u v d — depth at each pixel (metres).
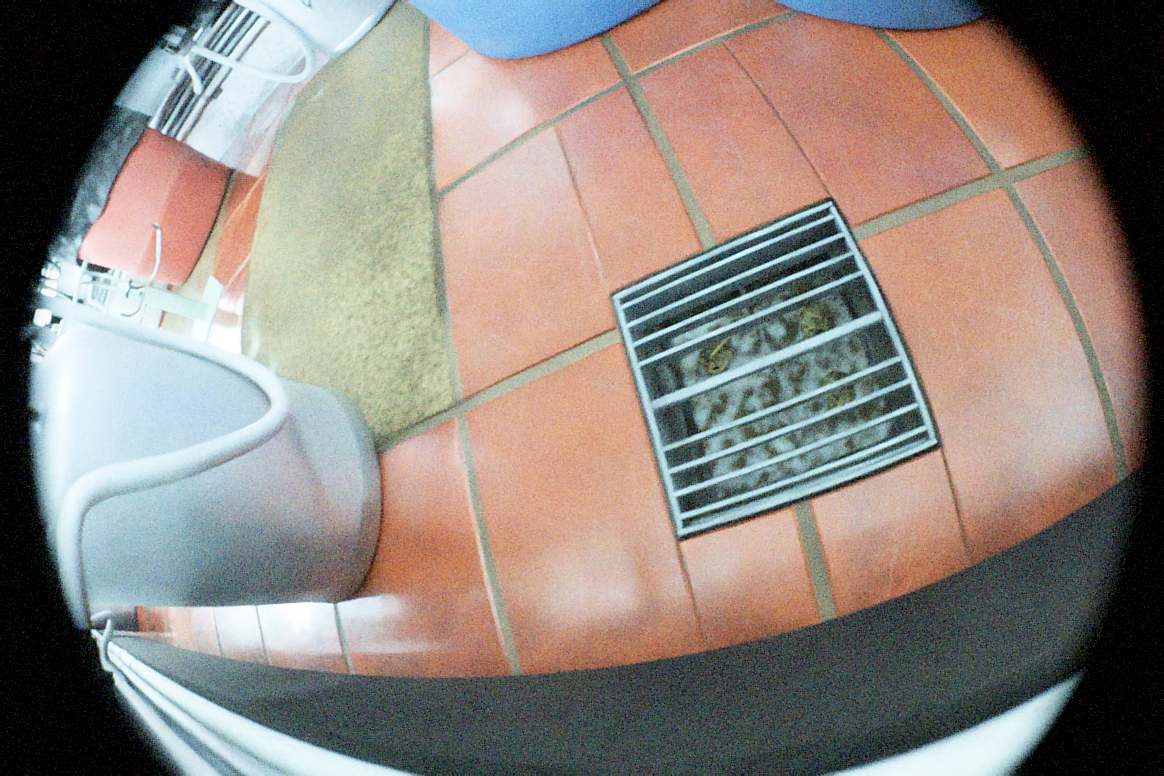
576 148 0.582
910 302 0.378
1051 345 0.302
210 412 0.442
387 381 0.670
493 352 0.584
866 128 0.413
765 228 0.455
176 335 0.480
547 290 0.563
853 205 0.413
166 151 1.108
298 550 0.521
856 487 0.382
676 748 0.205
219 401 0.462
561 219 0.572
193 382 0.442
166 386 0.400
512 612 0.517
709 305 0.539
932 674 0.170
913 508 0.354
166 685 0.456
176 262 1.317
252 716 0.374
